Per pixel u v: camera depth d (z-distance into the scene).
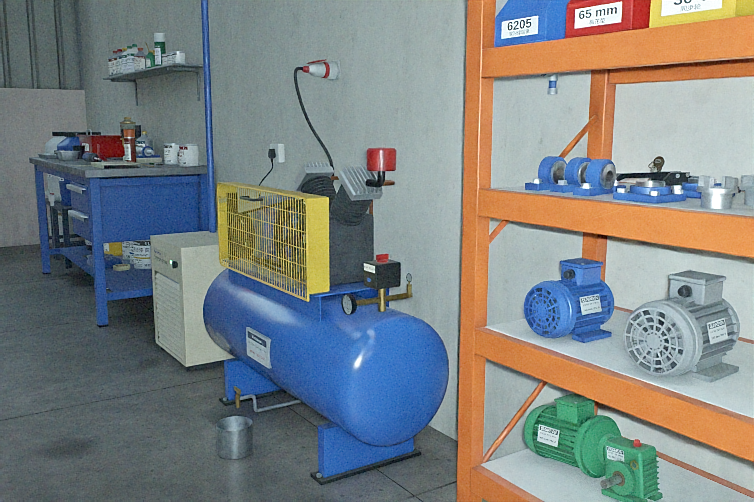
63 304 4.434
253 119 3.679
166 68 4.266
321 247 2.209
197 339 3.210
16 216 6.550
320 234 2.201
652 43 1.214
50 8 6.617
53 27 6.653
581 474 1.687
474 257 1.641
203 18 3.394
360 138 2.861
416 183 2.581
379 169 2.126
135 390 2.996
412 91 2.552
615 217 1.308
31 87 6.623
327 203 2.199
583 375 1.405
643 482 1.519
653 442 1.845
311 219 2.176
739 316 1.623
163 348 3.456
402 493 2.160
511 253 2.212
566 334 1.562
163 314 3.418
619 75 1.770
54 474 2.273
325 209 2.198
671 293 1.395
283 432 2.588
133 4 5.204
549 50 1.401
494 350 1.613
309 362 2.186
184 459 2.377
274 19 3.385
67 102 6.651
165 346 3.444
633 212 1.275
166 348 3.416
